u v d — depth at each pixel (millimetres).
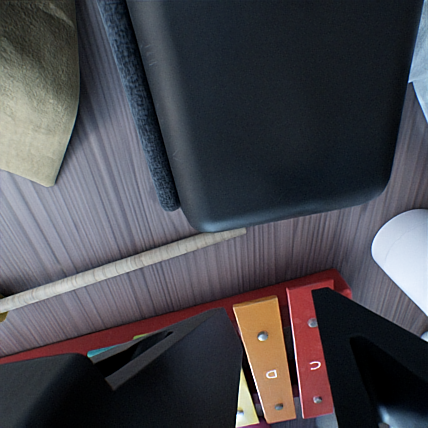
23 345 199
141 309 190
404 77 70
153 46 62
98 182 139
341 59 65
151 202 148
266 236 166
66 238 155
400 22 62
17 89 93
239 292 189
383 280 195
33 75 92
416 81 124
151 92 71
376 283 196
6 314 166
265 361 182
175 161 78
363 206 160
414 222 154
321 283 147
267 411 219
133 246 162
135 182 141
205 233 154
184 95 67
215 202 82
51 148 120
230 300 184
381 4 60
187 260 170
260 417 285
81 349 185
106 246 160
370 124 74
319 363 188
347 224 166
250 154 75
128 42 65
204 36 60
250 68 64
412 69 112
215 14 59
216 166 76
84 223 151
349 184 83
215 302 186
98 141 129
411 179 154
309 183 81
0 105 97
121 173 138
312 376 197
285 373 191
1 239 152
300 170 79
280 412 221
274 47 63
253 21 60
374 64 66
